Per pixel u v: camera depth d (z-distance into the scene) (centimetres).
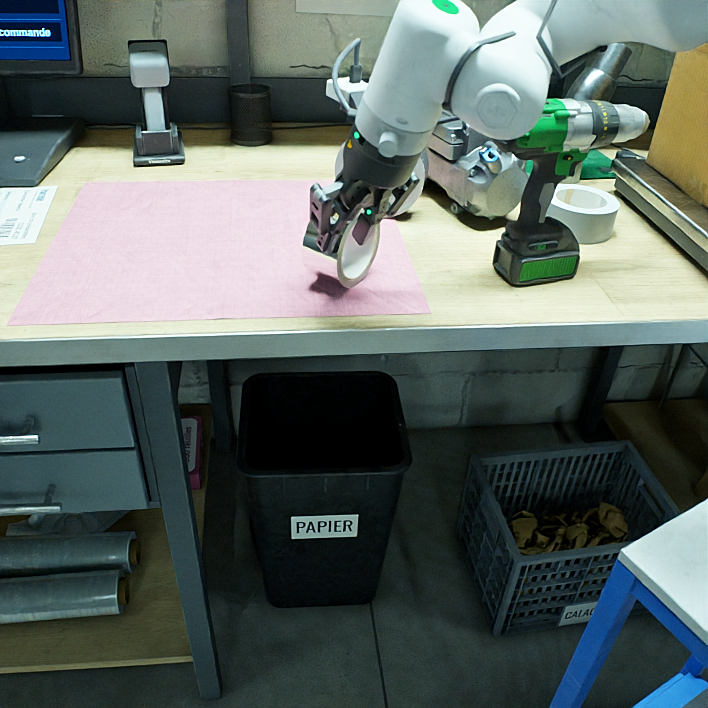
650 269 92.2
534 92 54.0
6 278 82.3
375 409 145.9
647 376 196.3
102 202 101.8
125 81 130.0
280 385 140.9
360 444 151.2
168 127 120.8
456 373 186.6
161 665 134.7
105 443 85.2
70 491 89.4
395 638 142.3
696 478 172.8
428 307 80.9
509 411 197.7
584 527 150.3
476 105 55.7
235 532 163.5
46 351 73.2
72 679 131.0
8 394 78.9
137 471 88.7
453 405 193.5
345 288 83.6
